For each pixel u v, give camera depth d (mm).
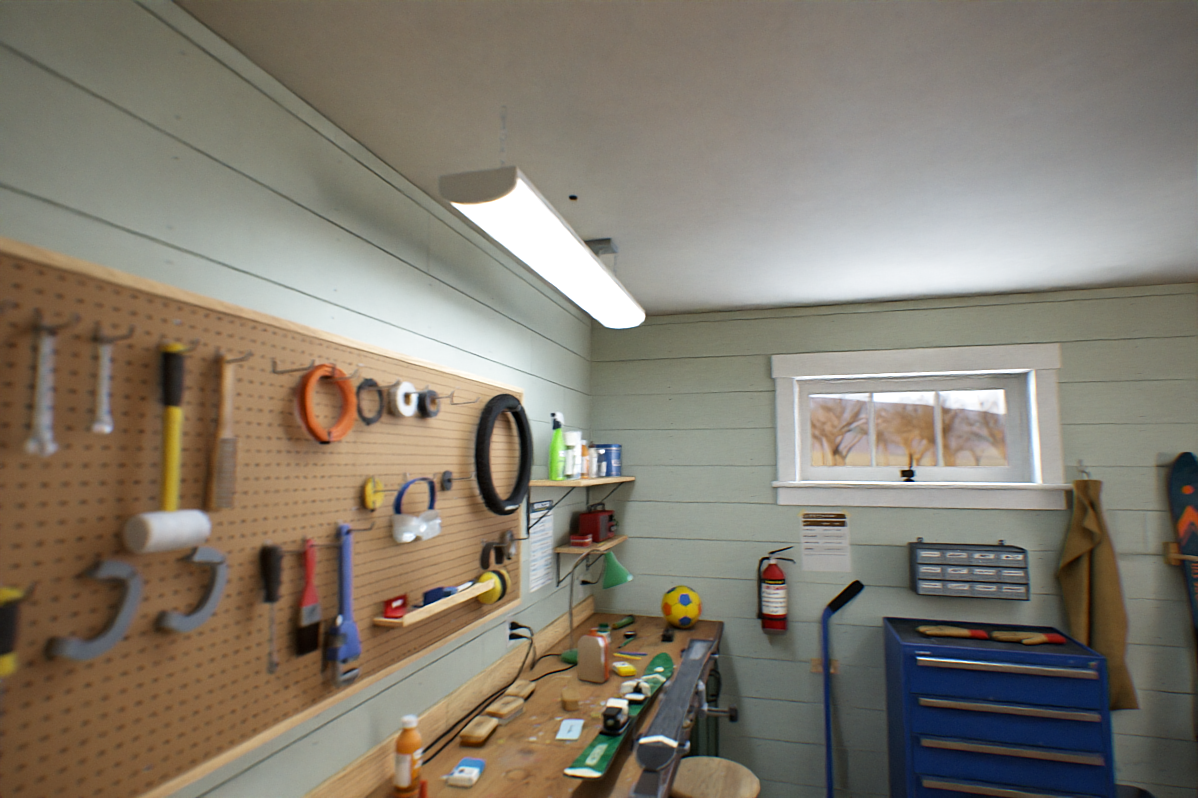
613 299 2029
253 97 1224
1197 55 1205
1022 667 2328
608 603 3268
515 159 1622
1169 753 2586
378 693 1562
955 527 2870
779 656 3022
